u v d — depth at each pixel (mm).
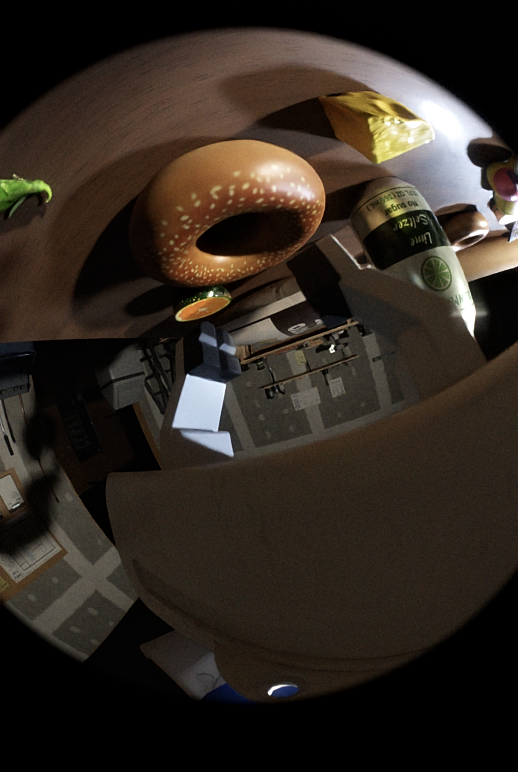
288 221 76
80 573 806
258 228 99
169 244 65
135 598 1073
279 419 3205
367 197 83
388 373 2734
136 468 7162
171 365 3532
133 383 1628
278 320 231
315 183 56
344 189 91
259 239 104
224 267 113
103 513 4728
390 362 2710
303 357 3018
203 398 68
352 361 2855
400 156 51
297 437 3171
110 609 701
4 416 926
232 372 69
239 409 3335
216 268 111
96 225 64
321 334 2286
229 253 111
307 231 86
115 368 1489
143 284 142
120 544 56
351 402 2919
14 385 684
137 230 58
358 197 90
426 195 87
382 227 87
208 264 105
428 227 68
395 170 65
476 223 87
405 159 52
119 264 103
